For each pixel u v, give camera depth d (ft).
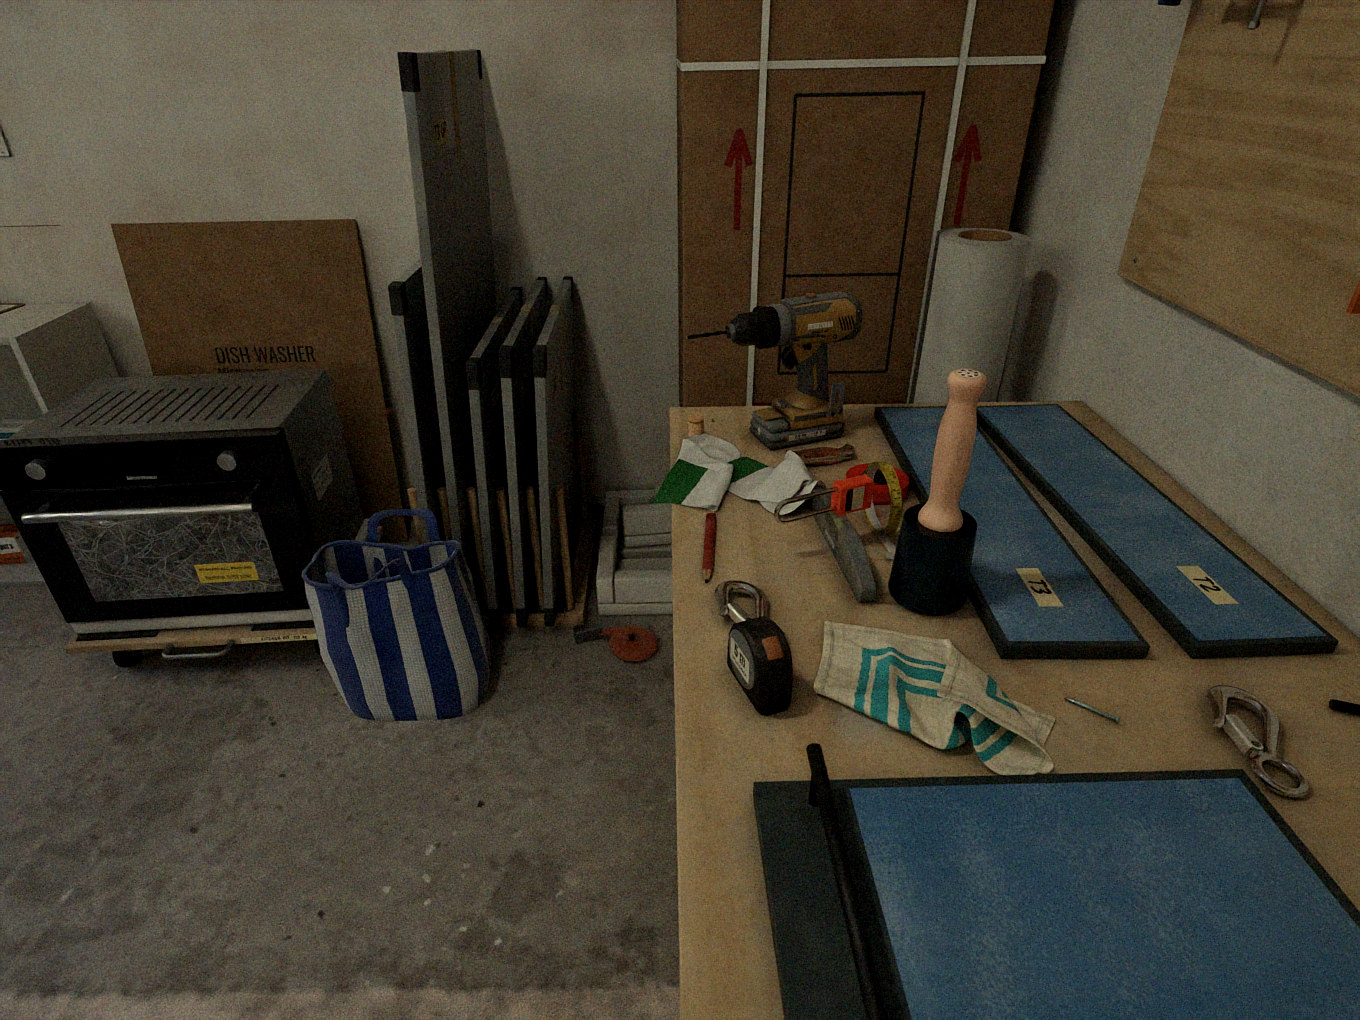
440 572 5.311
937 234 4.647
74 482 5.388
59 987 4.225
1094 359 4.259
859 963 1.532
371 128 6.443
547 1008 4.093
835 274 5.037
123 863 4.864
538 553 6.426
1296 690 2.425
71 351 6.785
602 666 6.329
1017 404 4.333
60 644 6.676
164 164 6.576
